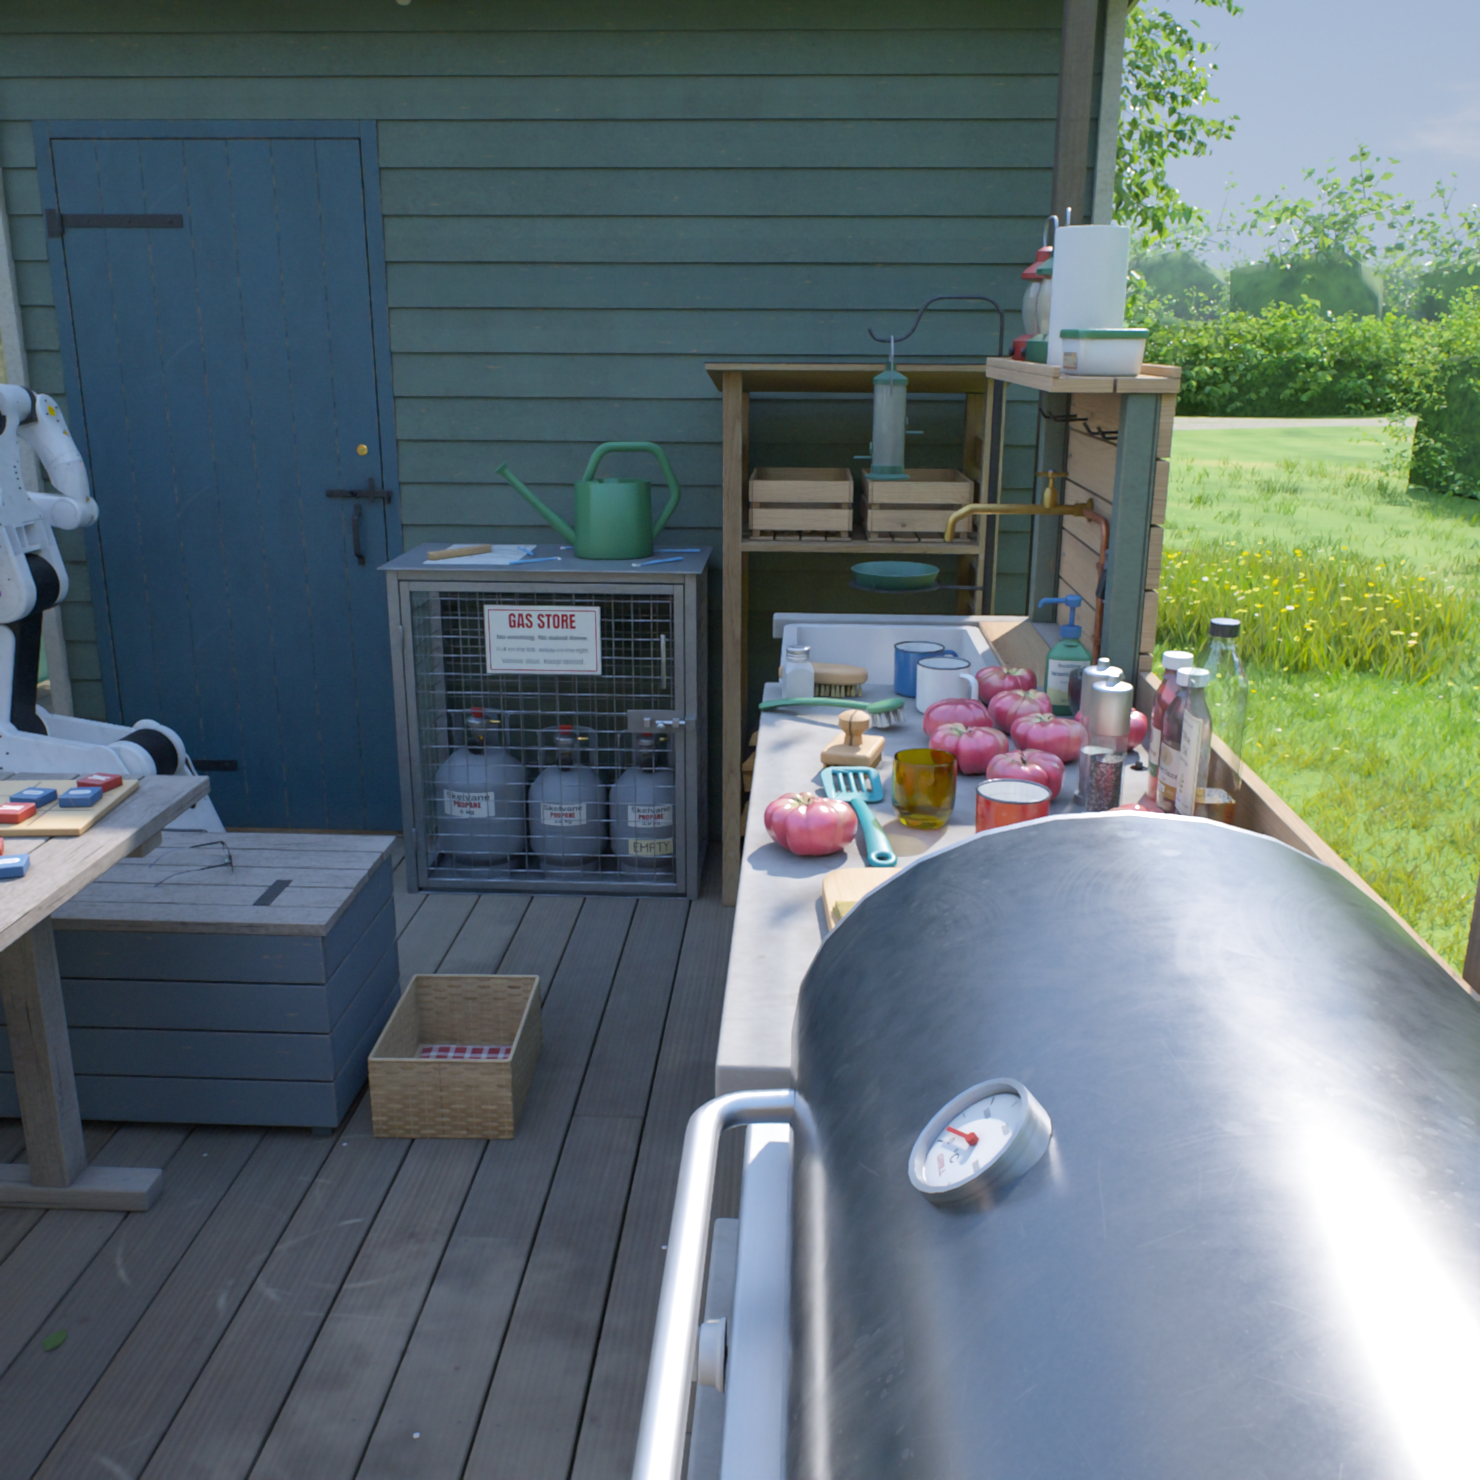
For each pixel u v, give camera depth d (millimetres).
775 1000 1249
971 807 1763
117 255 3781
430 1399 1987
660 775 3826
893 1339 562
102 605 4059
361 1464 1876
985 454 3340
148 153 3704
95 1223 2375
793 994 1261
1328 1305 479
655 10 3552
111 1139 2622
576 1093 2792
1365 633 7849
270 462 3919
